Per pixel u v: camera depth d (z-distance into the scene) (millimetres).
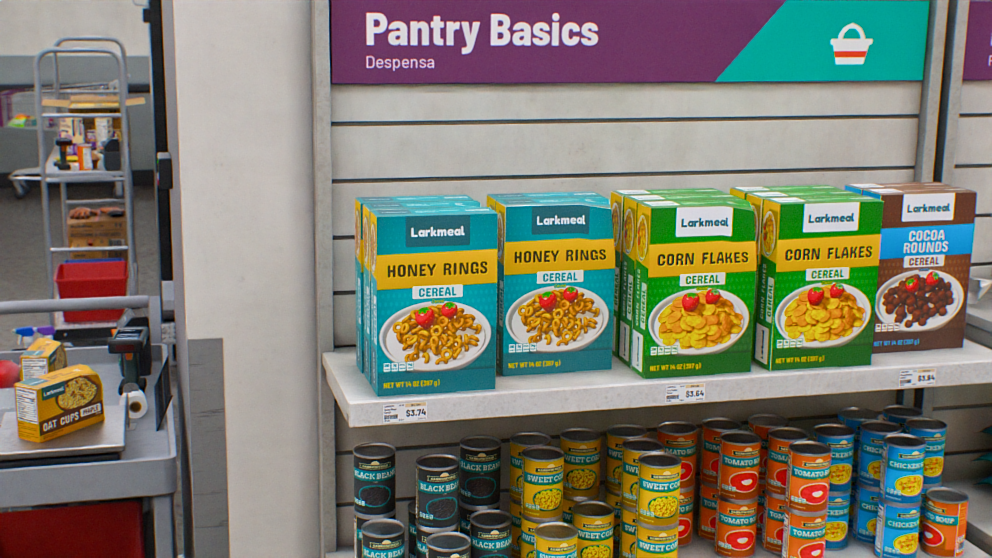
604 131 2411
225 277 2332
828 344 2270
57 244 9662
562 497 2312
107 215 7469
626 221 2248
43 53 6024
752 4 2422
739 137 2481
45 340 3135
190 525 2762
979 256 2670
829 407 2656
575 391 2132
